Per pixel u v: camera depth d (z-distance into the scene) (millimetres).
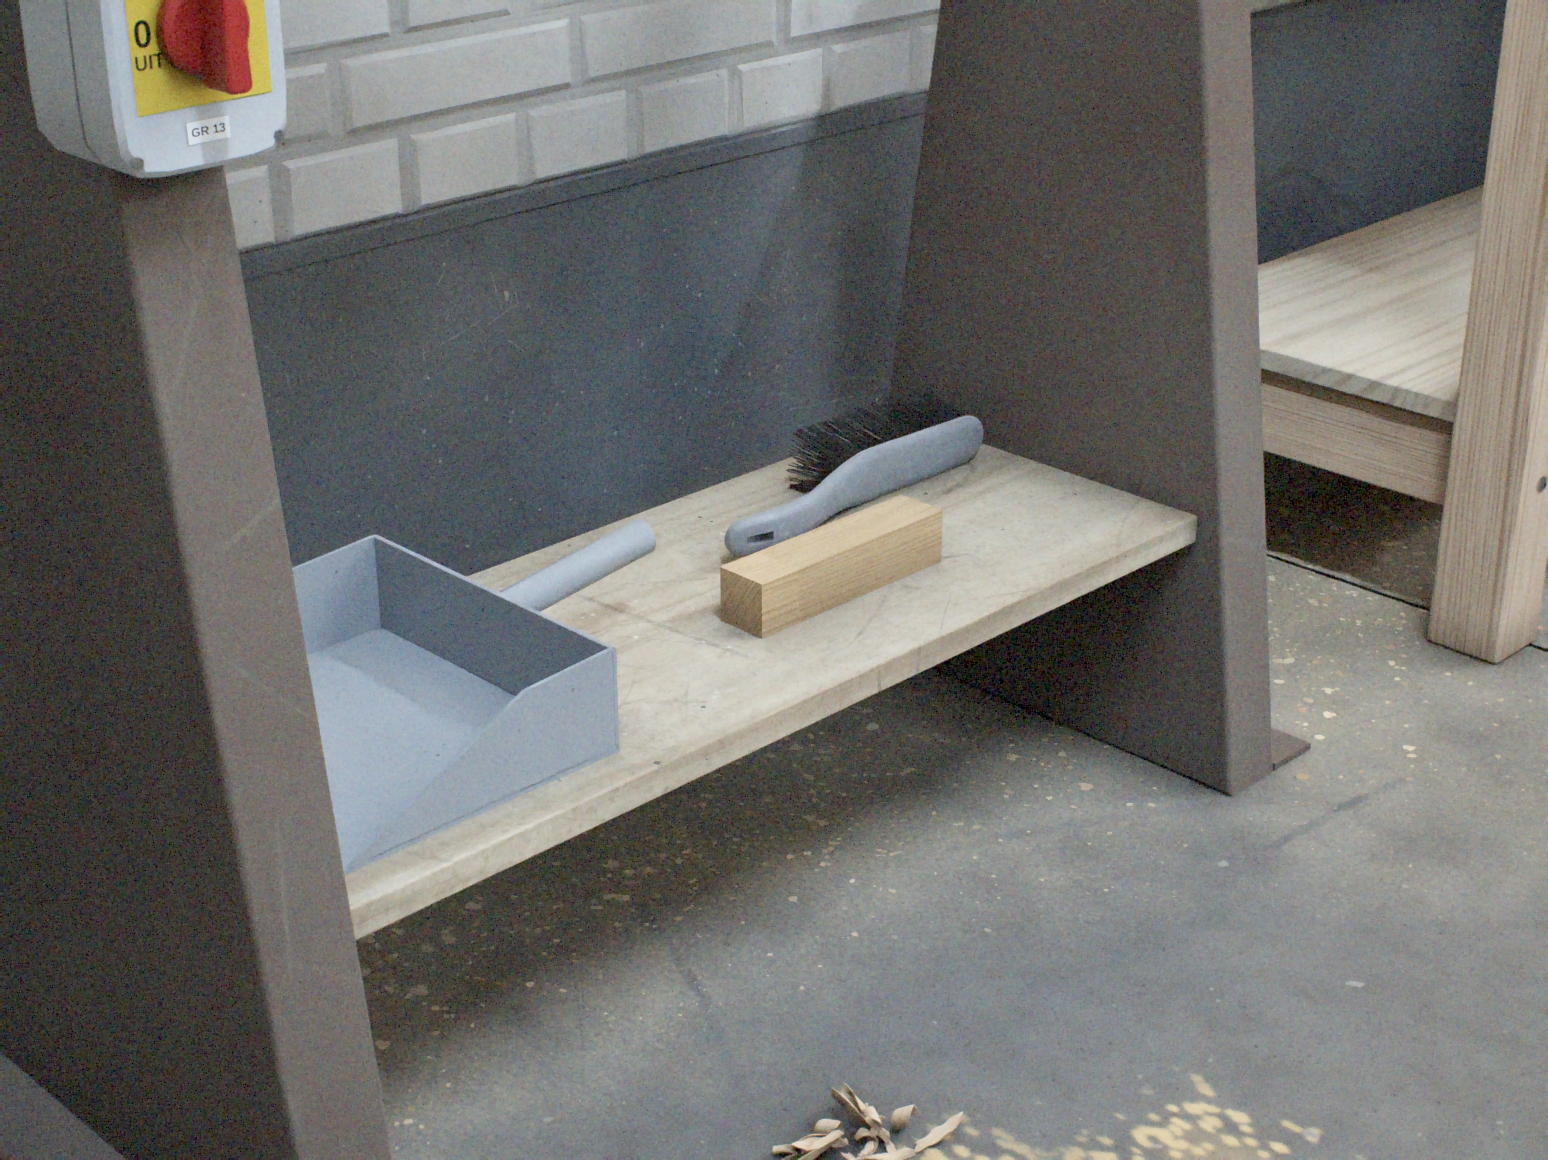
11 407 1225
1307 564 2231
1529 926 1662
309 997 1236
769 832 1778
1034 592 1645
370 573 1560
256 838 1196
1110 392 1794
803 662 1542
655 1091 1487
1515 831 1781
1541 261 1893
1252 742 1837
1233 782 1827
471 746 1341
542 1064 1513
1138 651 1851
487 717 1463
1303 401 2121
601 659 1396
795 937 1648
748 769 1867
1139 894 1700
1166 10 1656
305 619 1532
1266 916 1673
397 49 1679
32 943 1421
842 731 1925
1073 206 1767
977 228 1841
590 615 1607
